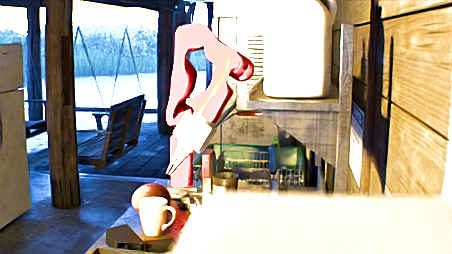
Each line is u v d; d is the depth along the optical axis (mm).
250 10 3997
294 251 102
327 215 123
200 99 1415
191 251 104
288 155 3159
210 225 118
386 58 1116
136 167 5754
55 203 4271
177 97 1849
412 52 855
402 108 974
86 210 4253
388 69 1090
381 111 1172
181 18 8362
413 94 846
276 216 123
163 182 2131
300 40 1046
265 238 109
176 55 1700
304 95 1067
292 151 3152
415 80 832
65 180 4236
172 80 1807
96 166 5074
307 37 1045
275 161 1793
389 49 1079
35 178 5181
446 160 638
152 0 6334
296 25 1041
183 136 1418
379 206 129
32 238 3573
